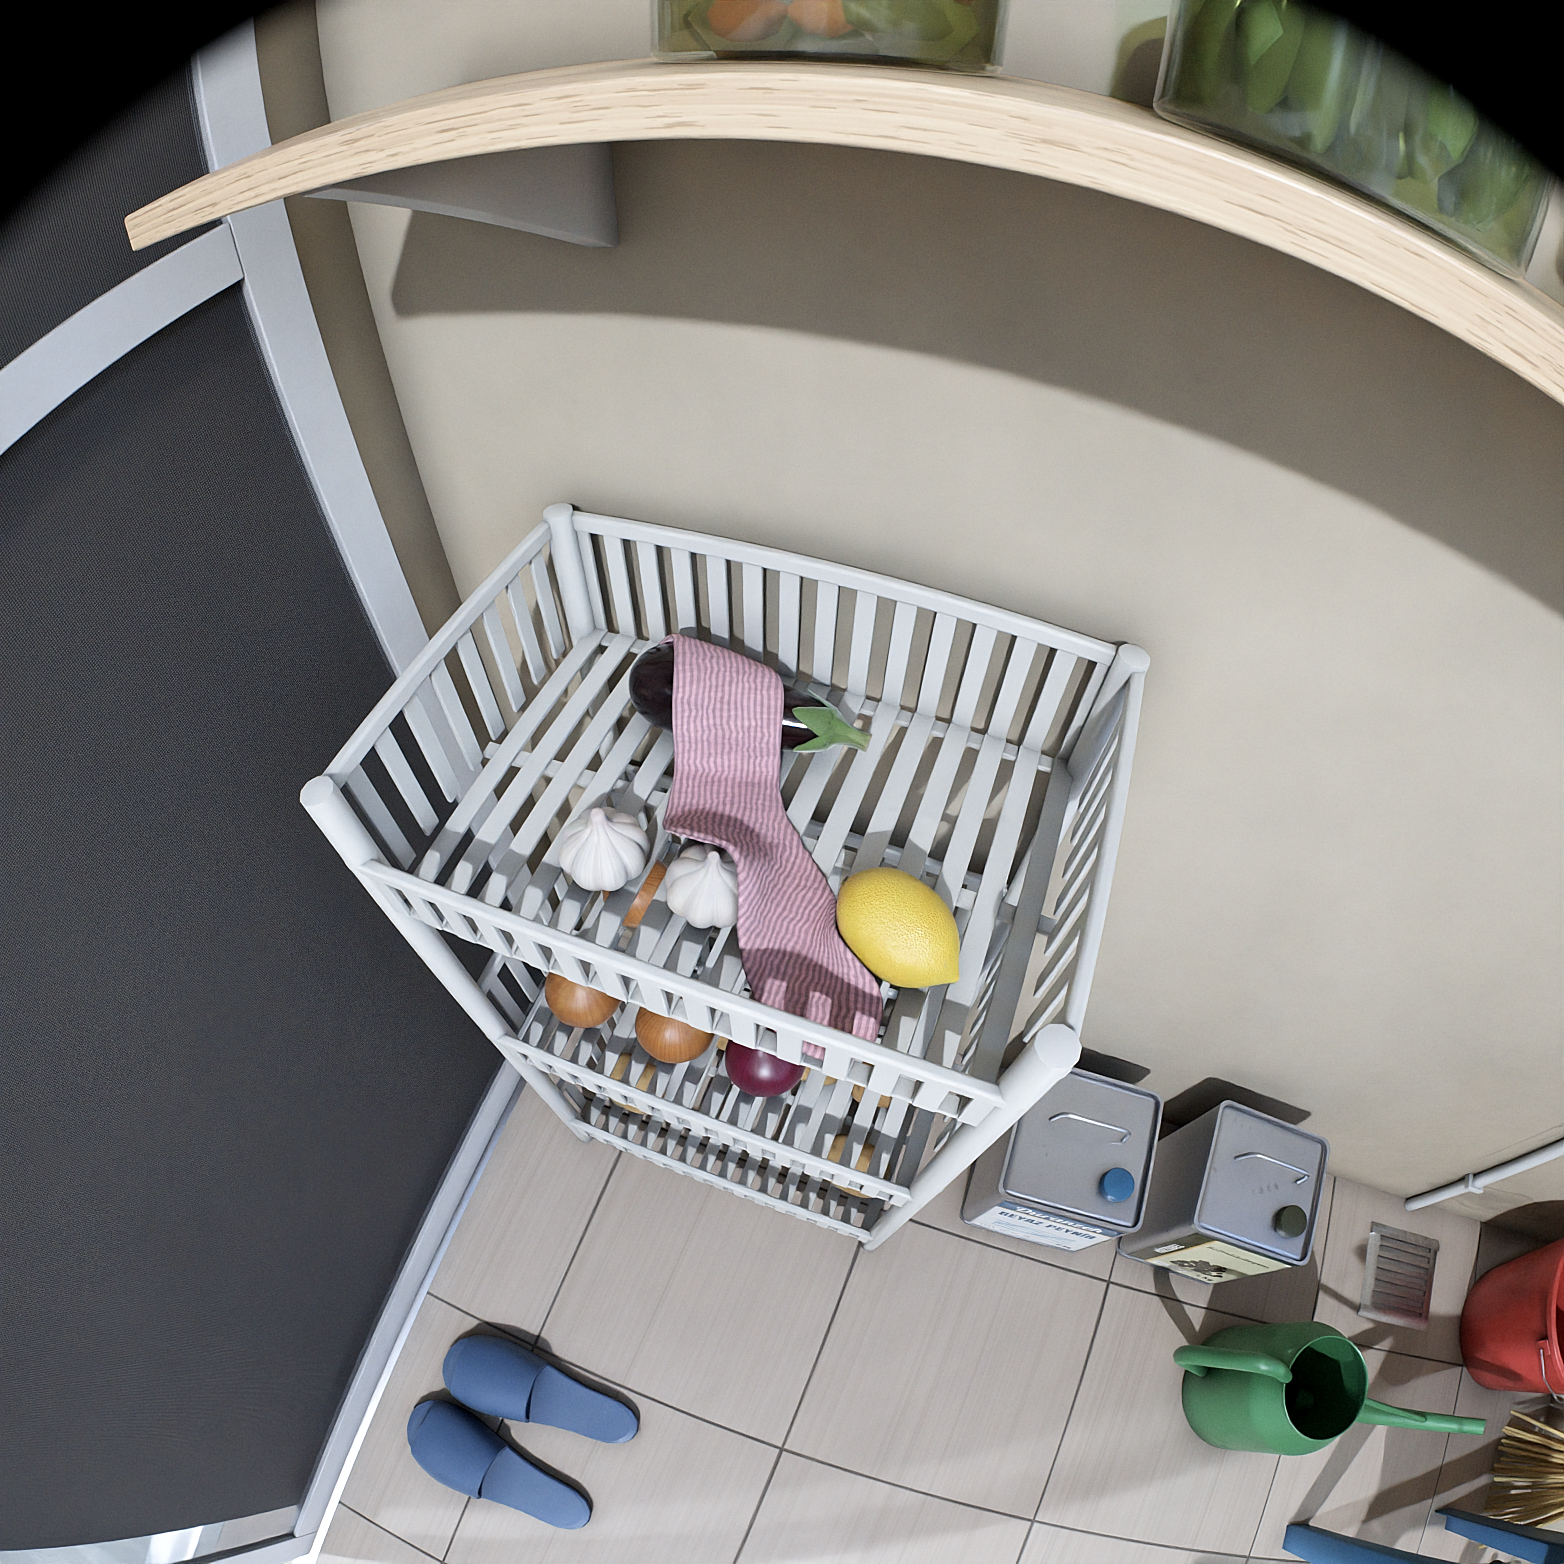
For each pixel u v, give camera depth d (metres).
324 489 0.429
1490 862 0.482
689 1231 1.010
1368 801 0.498
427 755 0.491
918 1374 0.932
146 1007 0.461
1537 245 0.157
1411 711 0.421
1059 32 0.183
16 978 0.344
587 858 0.476
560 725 0.566
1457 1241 0.991
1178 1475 0.860
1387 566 0.353
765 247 0.331
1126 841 0.642
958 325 0.342
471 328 0.414
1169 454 0.361
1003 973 0.486
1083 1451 0.882
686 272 0.355
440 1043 0.904
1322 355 0.275
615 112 0.130
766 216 0.314
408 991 0.764
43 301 0.179
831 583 0.501
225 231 0.249
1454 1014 0.642
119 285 0.213
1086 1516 0.841
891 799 0.542
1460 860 0.497
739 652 0.618
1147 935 0.740
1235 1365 0.729
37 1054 0.370
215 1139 0.563
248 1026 0.577
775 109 0.124
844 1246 1.006
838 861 0.522
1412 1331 0.931
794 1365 0.935
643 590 0.563
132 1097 0.462
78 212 0.168
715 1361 0.934
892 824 0.533
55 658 0.296
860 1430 0.898
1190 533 0.397
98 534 0.306
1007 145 0.119
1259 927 0.664
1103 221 0.265
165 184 0.195
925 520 0.459
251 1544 0.636
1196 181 0.110
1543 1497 0.673
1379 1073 0.778
